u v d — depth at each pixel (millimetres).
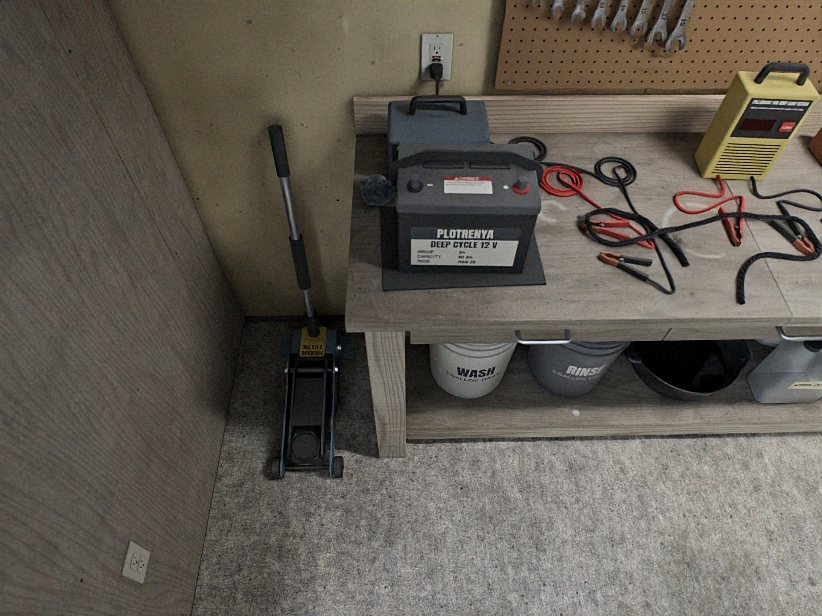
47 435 957
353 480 1824
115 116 1200
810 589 1642
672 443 1902
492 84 1349
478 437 1831
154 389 1373
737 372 1768
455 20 1220
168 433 1451
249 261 1873
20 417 890
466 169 1059
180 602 1510
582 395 1829
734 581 1655
